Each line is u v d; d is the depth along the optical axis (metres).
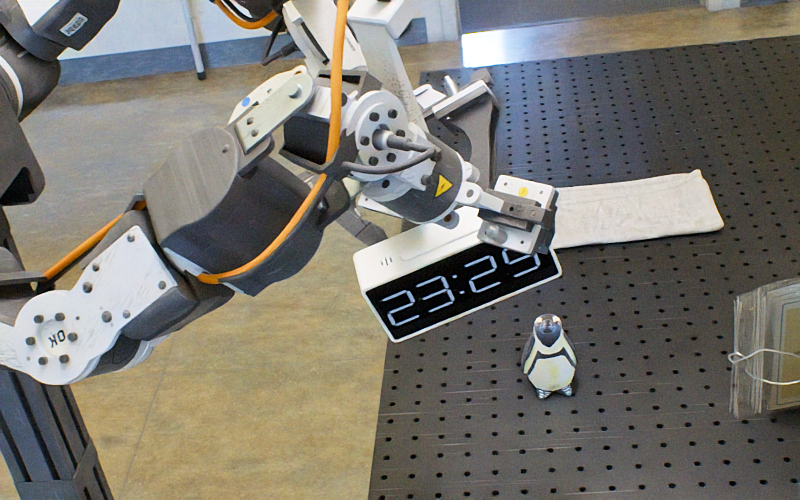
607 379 1.048
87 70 4.143
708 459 0.940
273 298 2.715
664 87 1.573
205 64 4.105
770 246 1.198
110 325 0.645
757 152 1.377
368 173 0.590
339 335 2.543
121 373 2.537
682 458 0.946
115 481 2.224
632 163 1.398
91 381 2.527
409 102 0.664
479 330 1.143
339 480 2.134
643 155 1.412
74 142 3.701
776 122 1.436
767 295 0.913
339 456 2.192
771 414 0.976
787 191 1.289
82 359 0.651
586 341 1.102
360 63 0.816
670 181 1.326
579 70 1.665
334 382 2.397
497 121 0.813
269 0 0.866
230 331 2.619
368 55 0.656
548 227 0.671
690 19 3.852
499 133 1.523
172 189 0.634
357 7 0.645
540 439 0.991
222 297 0.679
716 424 0.981
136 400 2.442
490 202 0.689
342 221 0.820
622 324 1.117
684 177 1.323
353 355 2.470
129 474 2.236
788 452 0.934
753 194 1.294
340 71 0.587
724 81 1.562
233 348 2.558
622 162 1.404
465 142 1.514
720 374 1.031
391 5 0.630
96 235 0.699
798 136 1.396
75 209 3.278
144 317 0.640
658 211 1.275
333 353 2.487
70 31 0.974
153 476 2.220
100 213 3.233
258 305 2.697
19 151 0.929
